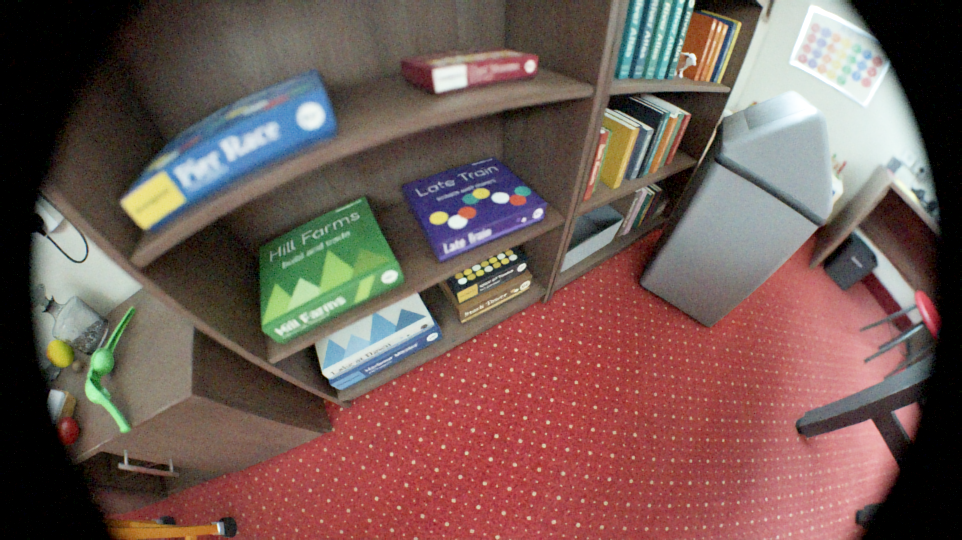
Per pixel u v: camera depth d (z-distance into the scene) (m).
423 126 0.325
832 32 0.577
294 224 0.590
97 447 0.179
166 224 0.220
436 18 0.425
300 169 0.275
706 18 0.445
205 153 0.208
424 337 0.772
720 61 0.573
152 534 0.231
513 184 0.665
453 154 0.709
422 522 0.592
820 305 0.938
